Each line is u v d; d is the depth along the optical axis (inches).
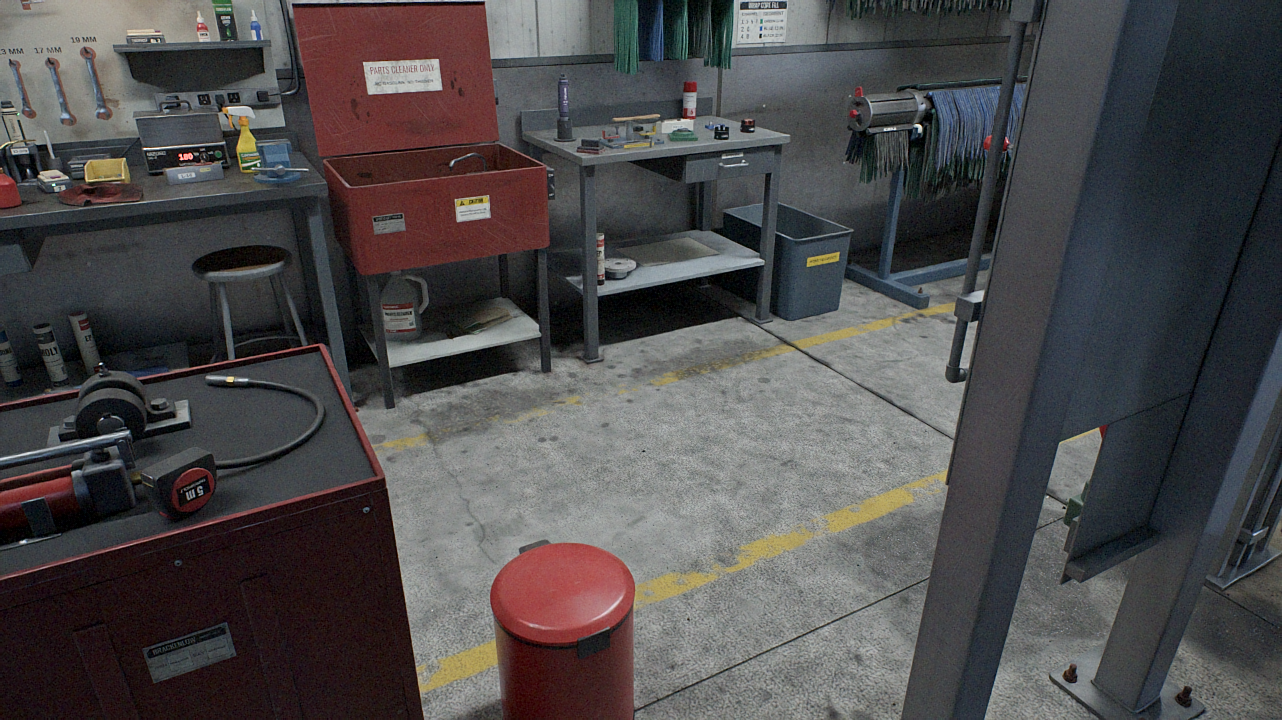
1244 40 47.30
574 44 141.18
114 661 36.11
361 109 125.13
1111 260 49.46
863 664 77.84
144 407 42.23
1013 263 42.74
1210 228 53.75
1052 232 40.39
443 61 128.91
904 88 158.77
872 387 130.23
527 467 108.87
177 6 110.80
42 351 110.08
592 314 134.80
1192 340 58.67
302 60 119.33
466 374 134.17
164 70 112.89
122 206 96.62
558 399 126.33
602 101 147.83
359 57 122.89
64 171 112.08
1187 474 63.46
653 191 160.46
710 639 80.73
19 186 104.41
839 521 98.23
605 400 126.06
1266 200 54.91
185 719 39.14
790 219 168.41
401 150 133.90
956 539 50.47
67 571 33.77
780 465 109.44
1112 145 38.42
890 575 89.40
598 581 64.55
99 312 121.66
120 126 112.92
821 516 99.13
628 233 161.41
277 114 121.81
